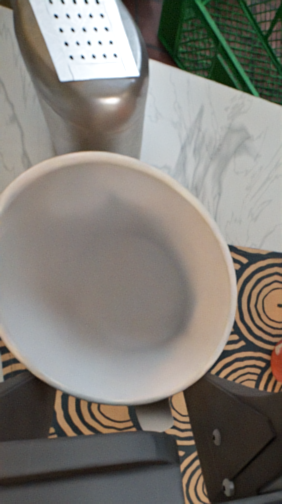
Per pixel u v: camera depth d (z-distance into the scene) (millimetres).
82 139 185
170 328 175
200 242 119
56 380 100
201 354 125
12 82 221
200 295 150
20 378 95
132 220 135
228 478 97
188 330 159
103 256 155
